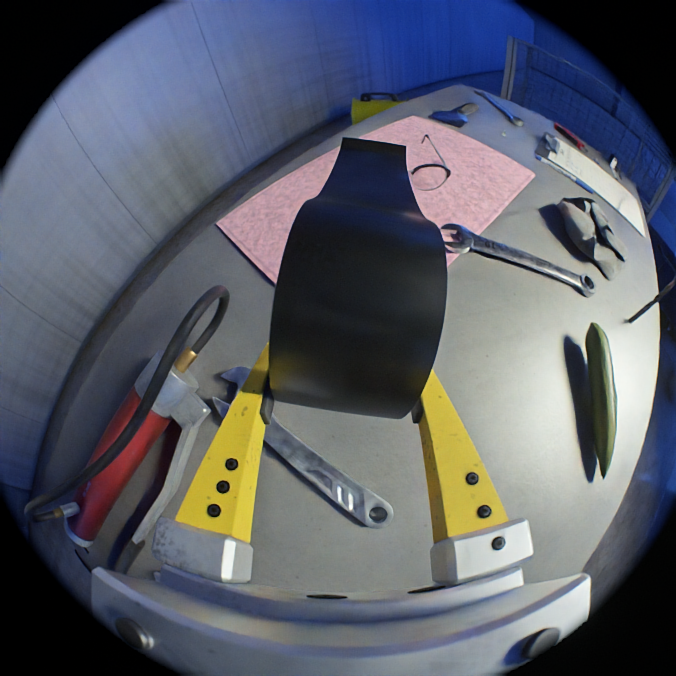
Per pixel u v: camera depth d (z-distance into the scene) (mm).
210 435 246
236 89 1219
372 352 61
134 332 310
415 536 190
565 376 224
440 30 1733
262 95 1400
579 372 222
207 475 55
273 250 322
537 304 260
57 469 234
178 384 226
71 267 1058
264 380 80
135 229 1365
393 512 202
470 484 52
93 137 705
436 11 1364
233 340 285
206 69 937
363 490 206
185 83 922
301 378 66
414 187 343
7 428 708
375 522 195
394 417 79
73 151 644
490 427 220
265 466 230
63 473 231
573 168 361
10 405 760
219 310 243
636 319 212
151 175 1225
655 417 737
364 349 61
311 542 197
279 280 59
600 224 263
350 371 64
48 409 1178
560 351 235
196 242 358
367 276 60
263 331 285
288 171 398
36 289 852
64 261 988
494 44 2597
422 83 2464
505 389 231
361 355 62
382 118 457
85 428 261
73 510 146
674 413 669
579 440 194
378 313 59
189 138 1260
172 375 222
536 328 249
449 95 524
